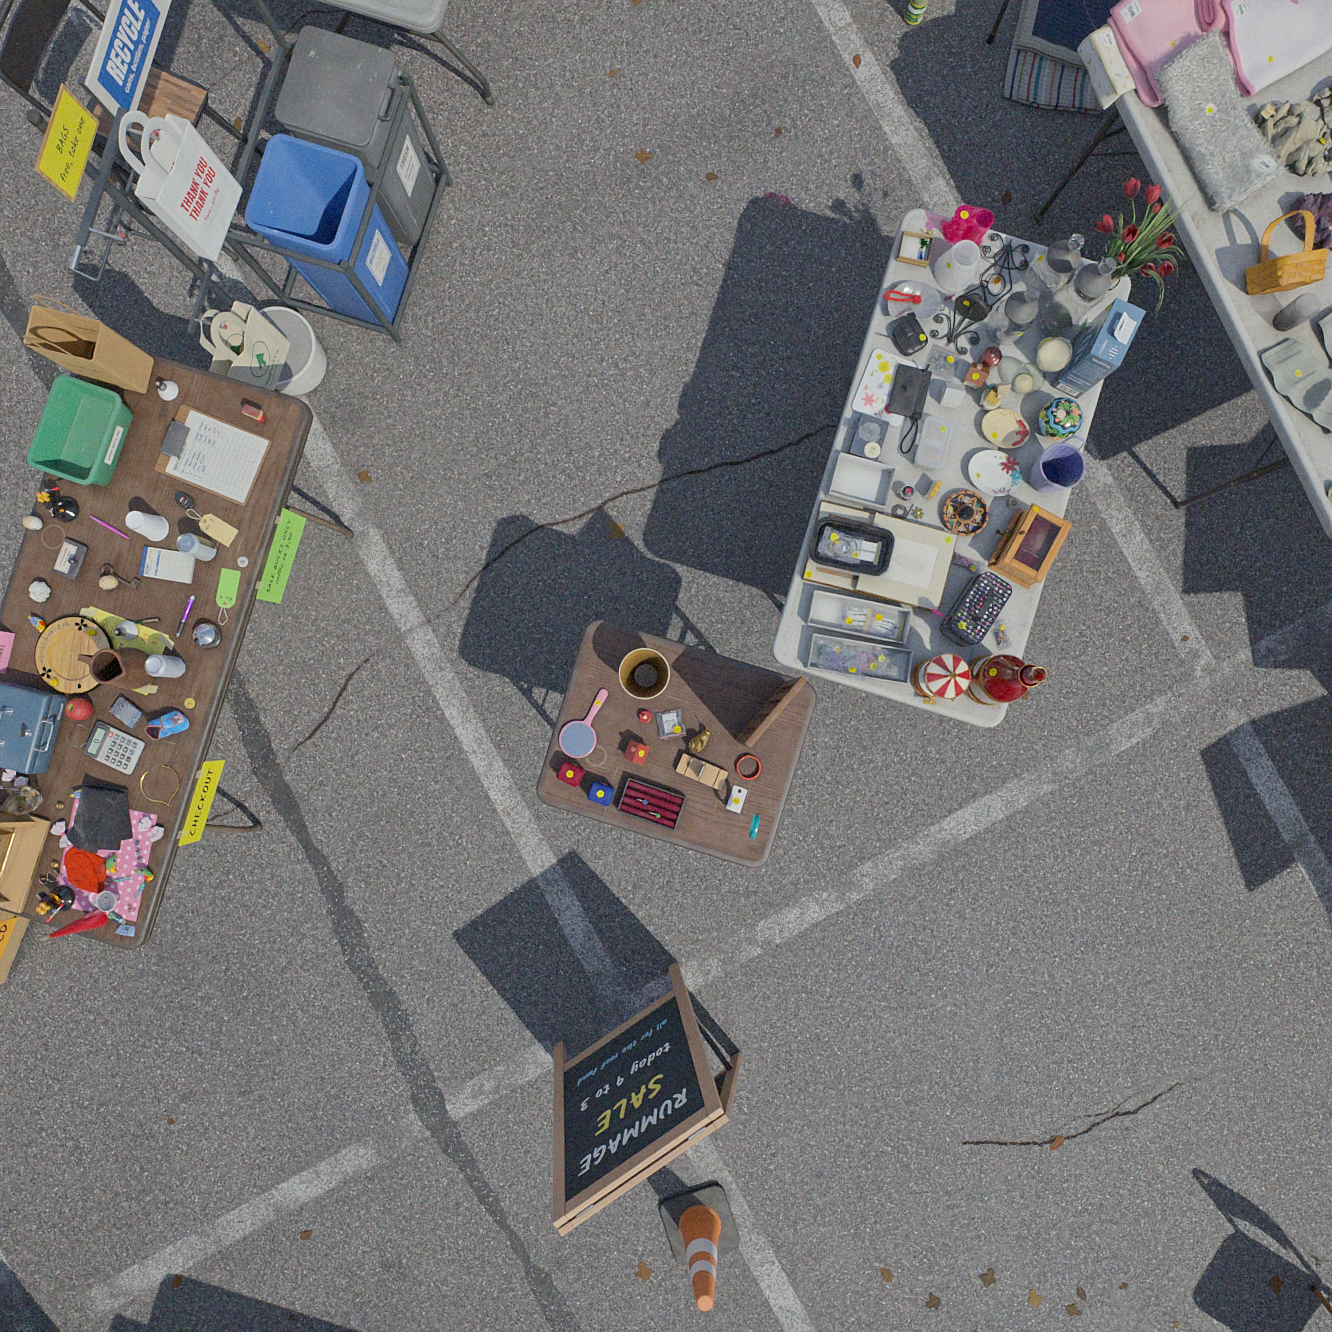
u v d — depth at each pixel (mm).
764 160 3410
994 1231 3311
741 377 3389
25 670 2624
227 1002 3335
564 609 3369
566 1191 2522
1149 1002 3331
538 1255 3311
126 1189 3318
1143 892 3341
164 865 2611
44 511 2636
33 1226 3315
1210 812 3348
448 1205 3315
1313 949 3335
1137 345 3391
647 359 3391
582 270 3400
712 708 2619
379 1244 3312
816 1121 3322
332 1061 3329
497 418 3387
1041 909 3340
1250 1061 3325
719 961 3336
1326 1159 3316
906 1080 3325
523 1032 3331
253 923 3342
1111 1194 3314
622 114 3415
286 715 3360
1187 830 3346
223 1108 3325
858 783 3352
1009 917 3339
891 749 3355
